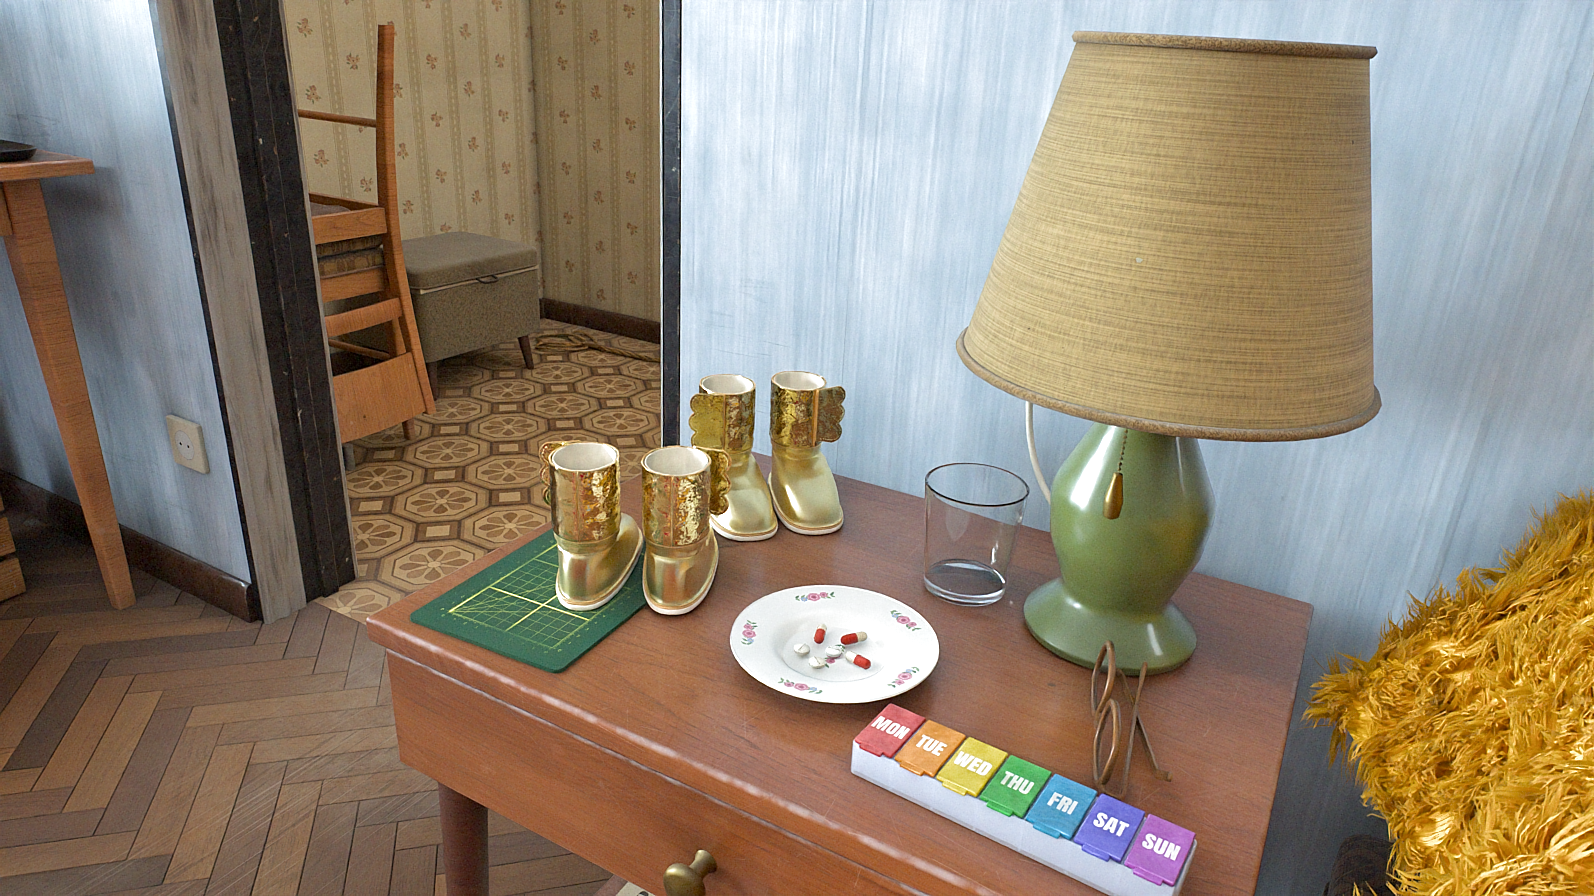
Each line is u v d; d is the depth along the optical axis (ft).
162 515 5.906
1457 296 2.427
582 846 2.228
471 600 2.422
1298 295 1.795
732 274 3.431
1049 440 3.054
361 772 4.639
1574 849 1.148
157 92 4.687
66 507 6.419
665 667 2.229
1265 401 1.814
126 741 4.748
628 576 2.546
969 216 2.961
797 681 2.112
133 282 5.288
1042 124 2.779
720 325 3.521
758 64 3.143
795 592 2.433
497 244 9.416
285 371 5.448
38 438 6.395
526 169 10.968
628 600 2.458
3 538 5.681
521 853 4.242
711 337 3.556
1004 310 2.041
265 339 5.305
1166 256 1.798
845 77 3.017
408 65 9.396
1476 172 2.334
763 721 2.074
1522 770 1.507
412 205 9.793
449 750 2.370
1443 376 2.493
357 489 7.328
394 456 7.895
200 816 4.339
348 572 6.120
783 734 2.039
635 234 10.713
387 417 7.496
